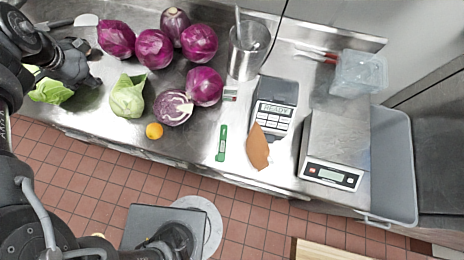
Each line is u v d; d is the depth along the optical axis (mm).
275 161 737
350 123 697
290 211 1513
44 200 1513
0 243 128
